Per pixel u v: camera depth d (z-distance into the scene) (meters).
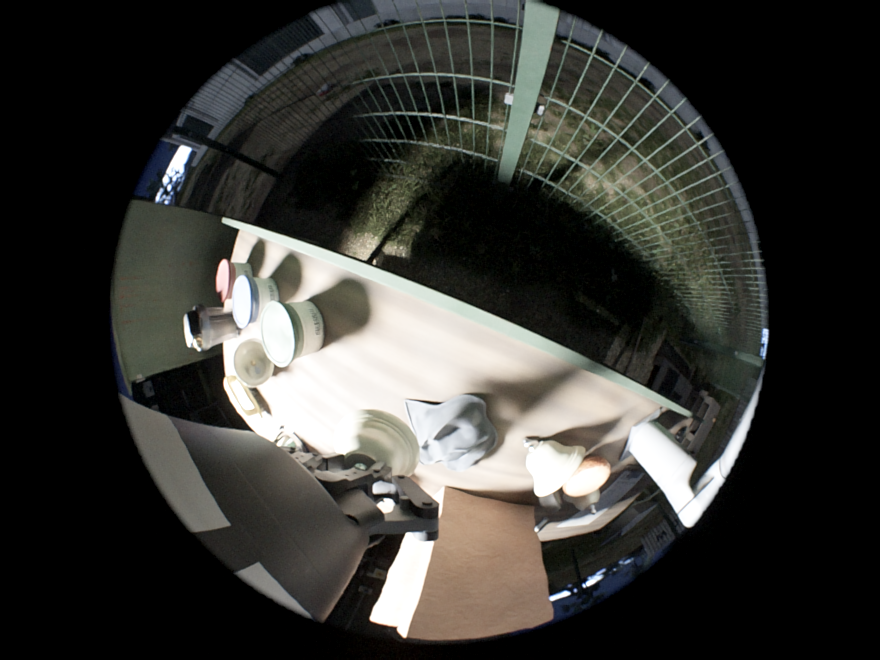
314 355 0.317
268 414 0.369
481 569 0.109
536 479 0.219
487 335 0.275
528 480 0.286
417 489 0.083
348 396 0.314
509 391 0.278
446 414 0.274
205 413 1.600
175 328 0.254
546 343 0.189
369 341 0.299
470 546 0.163
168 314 0.209
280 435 0.324
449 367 0.286
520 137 0.401
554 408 0.270
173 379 1.069
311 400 0.330
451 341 0.282
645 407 0.237
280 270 0.317
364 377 0.306
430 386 0.292
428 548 0.156
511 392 0.277
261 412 0.354
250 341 0.303
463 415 0.261
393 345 0.294
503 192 0.810
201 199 1.821
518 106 0.274
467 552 0.148
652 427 0.202
